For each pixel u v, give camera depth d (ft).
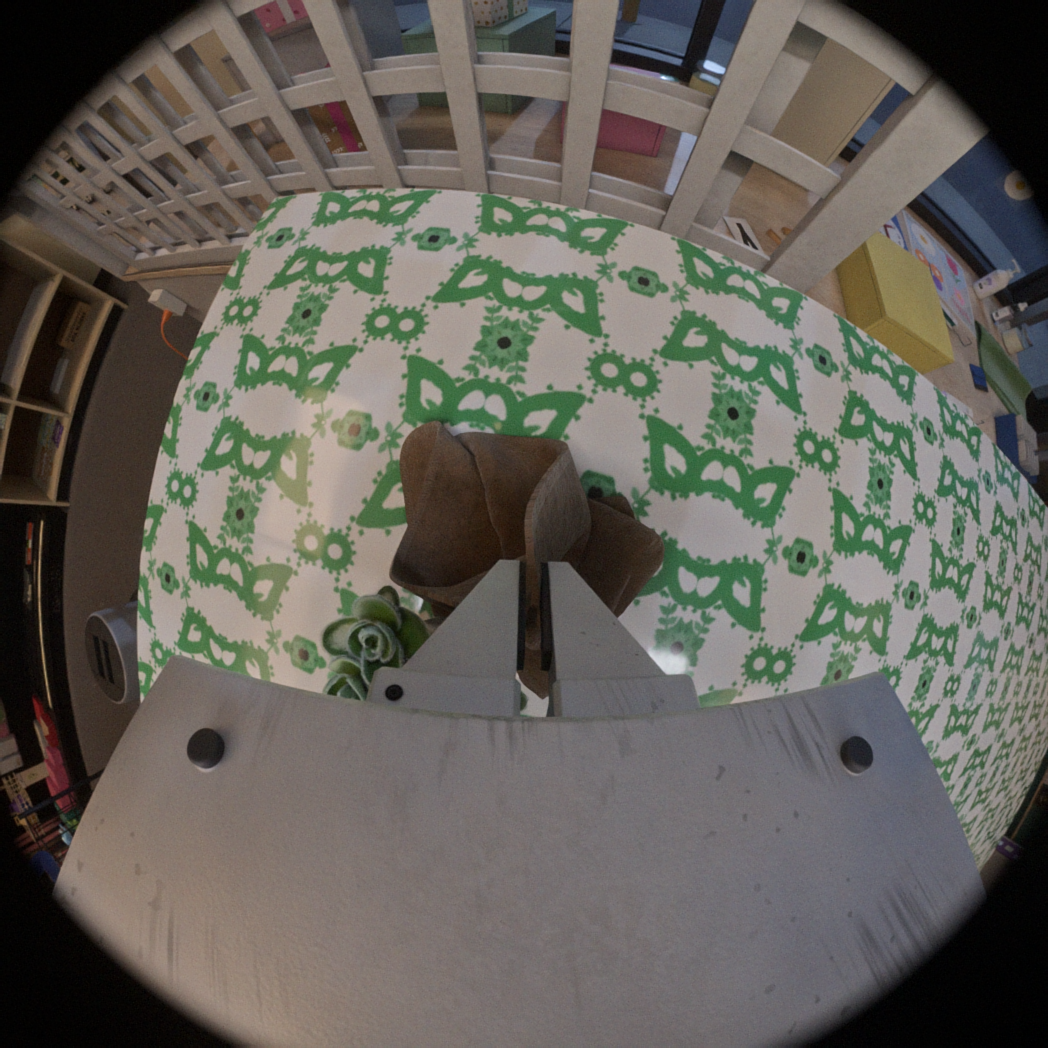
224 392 0.645
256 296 0.653
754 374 0.619
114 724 3.069
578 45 0.404
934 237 1.546
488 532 0.579
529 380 0.628
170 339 3.212
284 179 0.982
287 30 0.701
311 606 0.625
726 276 0.628
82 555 3.165
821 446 0.611
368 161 0.999
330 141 1.331
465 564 0.583
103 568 3.141
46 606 2.758
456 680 0.220
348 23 0.365
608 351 0.627
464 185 1.009
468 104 0.636
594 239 0.636
